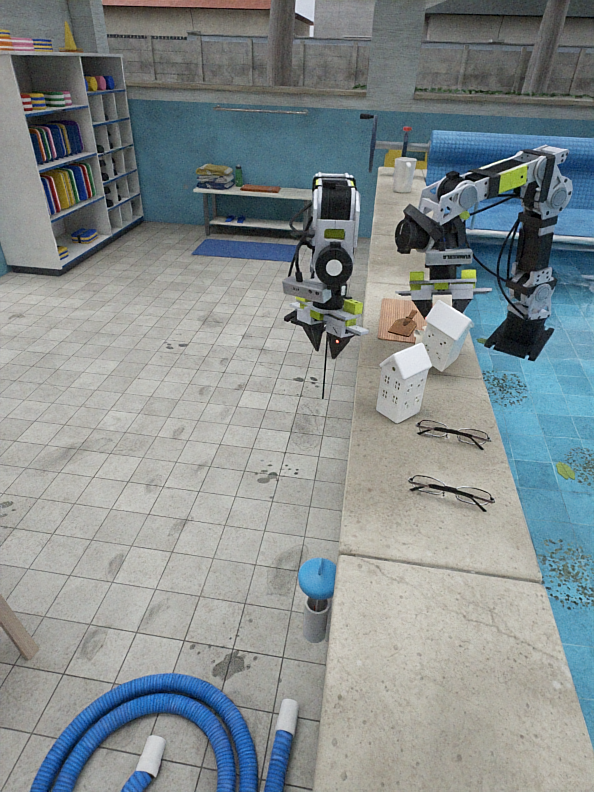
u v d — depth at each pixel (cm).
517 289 122.1
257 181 479.8
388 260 181.8
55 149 373.2
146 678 135.1
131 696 132.7
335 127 444.0
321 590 86.4
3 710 131.4
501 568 71.9
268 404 251.0
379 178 309.3
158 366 278.3
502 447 94.8
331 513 191.9
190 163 480.1
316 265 81.4
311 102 436.2
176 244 457.8
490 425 100.4
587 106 407.5
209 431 231.5
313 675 141.3
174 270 402.6
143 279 384.6
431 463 90.3
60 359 281.4
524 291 120.3
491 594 68.4
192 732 128.5
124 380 265.4
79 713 131.4
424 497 83.2
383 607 66.3
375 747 52.7
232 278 391.8
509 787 50.1
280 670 142.2
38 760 122.4
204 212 469.7
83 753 120.5
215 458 216.1
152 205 508.5
